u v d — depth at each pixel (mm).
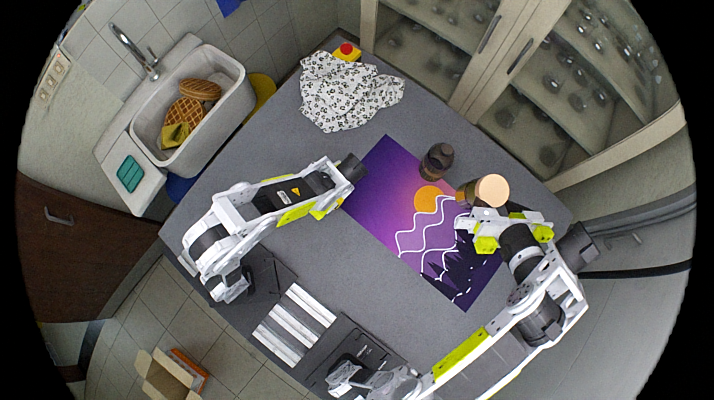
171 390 1336
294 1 1402
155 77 940
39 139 571
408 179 877
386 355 730
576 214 1057
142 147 895
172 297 1600
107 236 1077
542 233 434
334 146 896
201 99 990
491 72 900
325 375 719
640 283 531
